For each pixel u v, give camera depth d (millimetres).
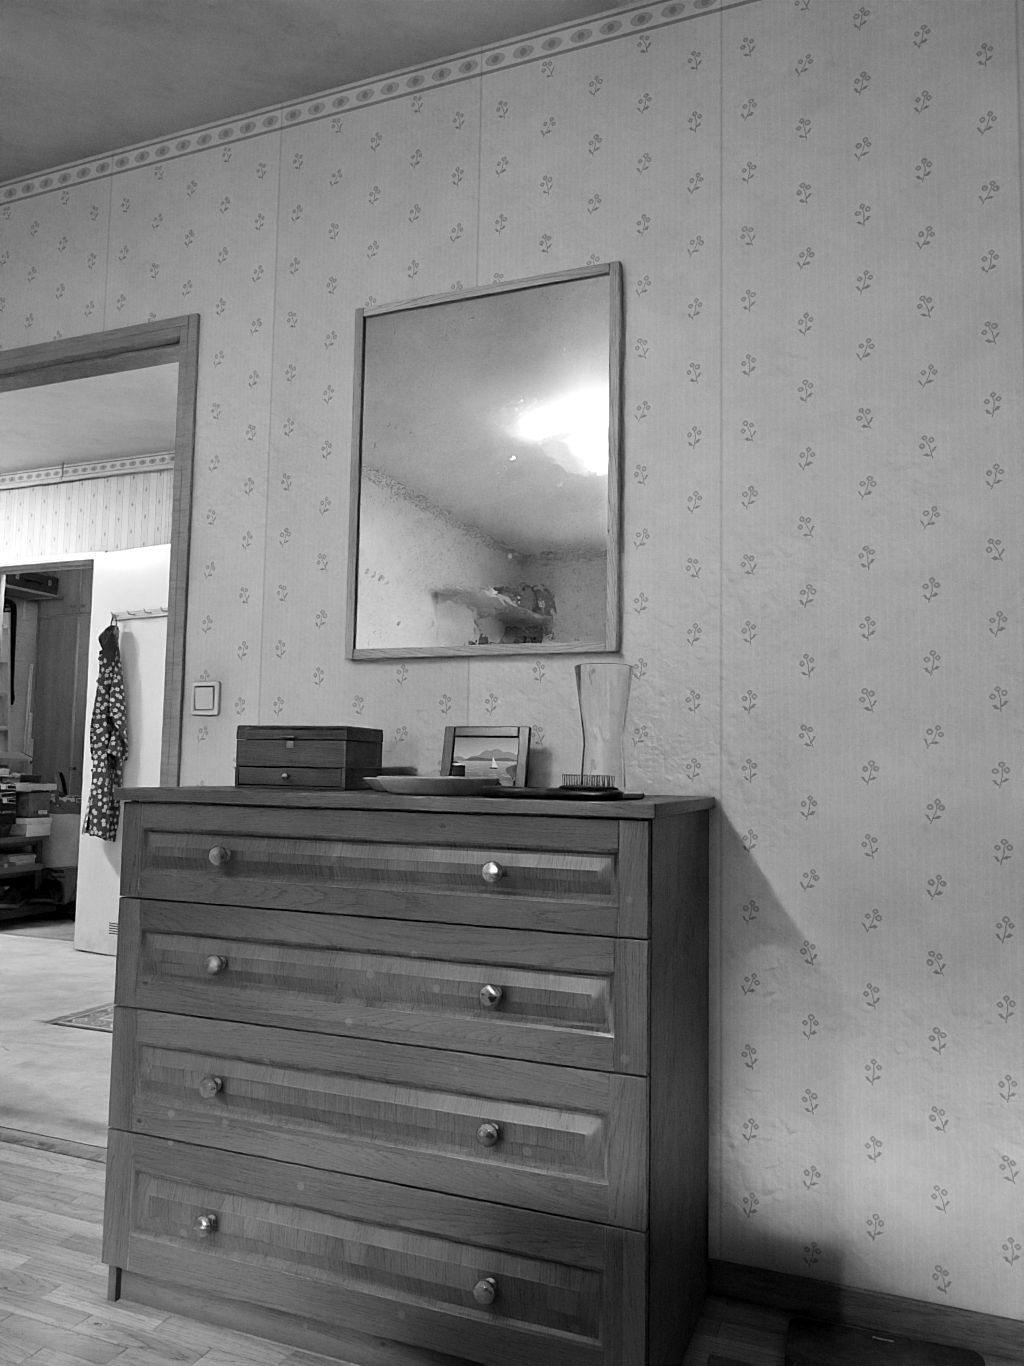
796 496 1814
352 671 2138
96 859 4798
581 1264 1376
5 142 2505
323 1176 1537
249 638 2247
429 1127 1478
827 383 1809
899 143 1796
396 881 1540
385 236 2197
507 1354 1404
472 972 1477
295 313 2273
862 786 1730
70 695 7127
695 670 1858
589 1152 1387
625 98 2007
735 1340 1607
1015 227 1711
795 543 1808
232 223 2364
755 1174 1745
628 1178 1360
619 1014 1383
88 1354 1540
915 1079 1661
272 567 2239
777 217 1869
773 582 1817
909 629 1722
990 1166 1610
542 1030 1424
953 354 1732
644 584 1909
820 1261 1694
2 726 6940
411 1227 1475
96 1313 1654
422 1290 1467
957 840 1667
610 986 1397
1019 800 1637
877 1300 1645
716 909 1807
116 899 4703
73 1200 2079
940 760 1687
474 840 1488
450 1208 1454
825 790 1753
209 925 1656
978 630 1681
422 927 1508
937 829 1680
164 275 2431
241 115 2381
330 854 1582
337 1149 1532
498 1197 1428
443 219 2145
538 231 2056
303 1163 1552
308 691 2176
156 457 4992
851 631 1758
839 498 1785
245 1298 1572
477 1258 1437
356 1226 1516
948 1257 1622
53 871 5944
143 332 2426
